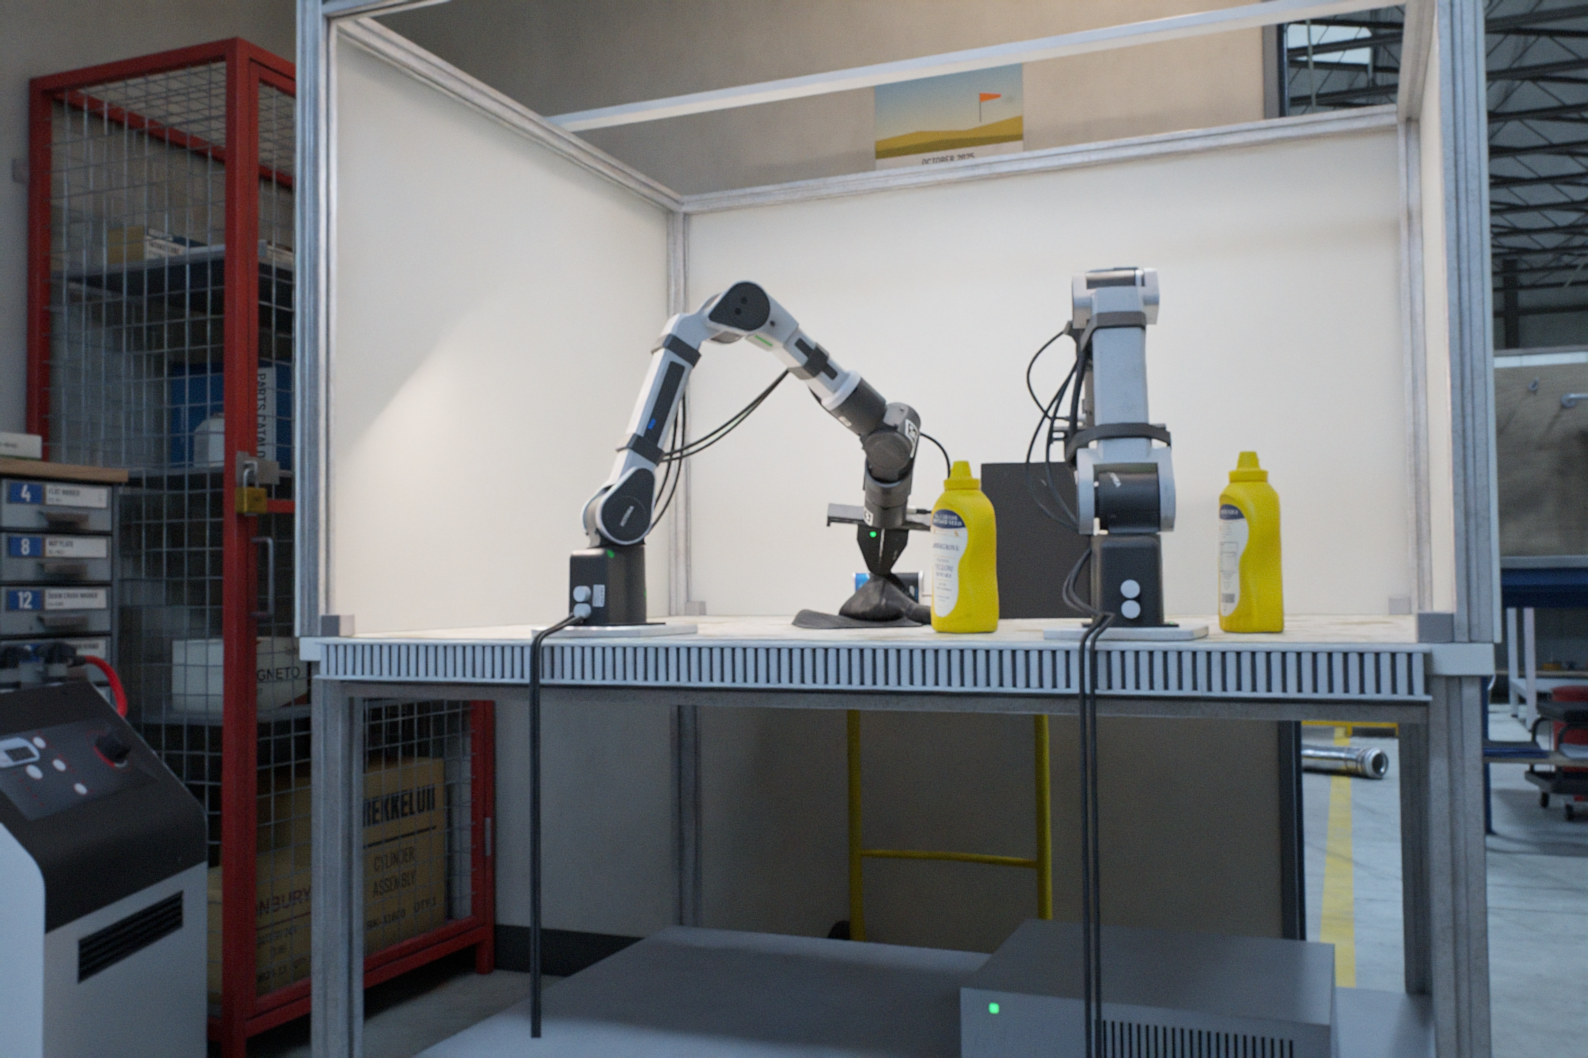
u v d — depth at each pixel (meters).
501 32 3.103
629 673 1.430
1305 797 5.299
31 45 2.567
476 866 2.976
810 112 2.818
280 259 2.569
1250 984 1.710
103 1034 1.601
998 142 2.669
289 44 3.202
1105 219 2.271
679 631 1.557
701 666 1.402
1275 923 2.441
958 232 2.364
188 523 2.888
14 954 1.478
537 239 2.133
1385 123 2.087
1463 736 1.173
